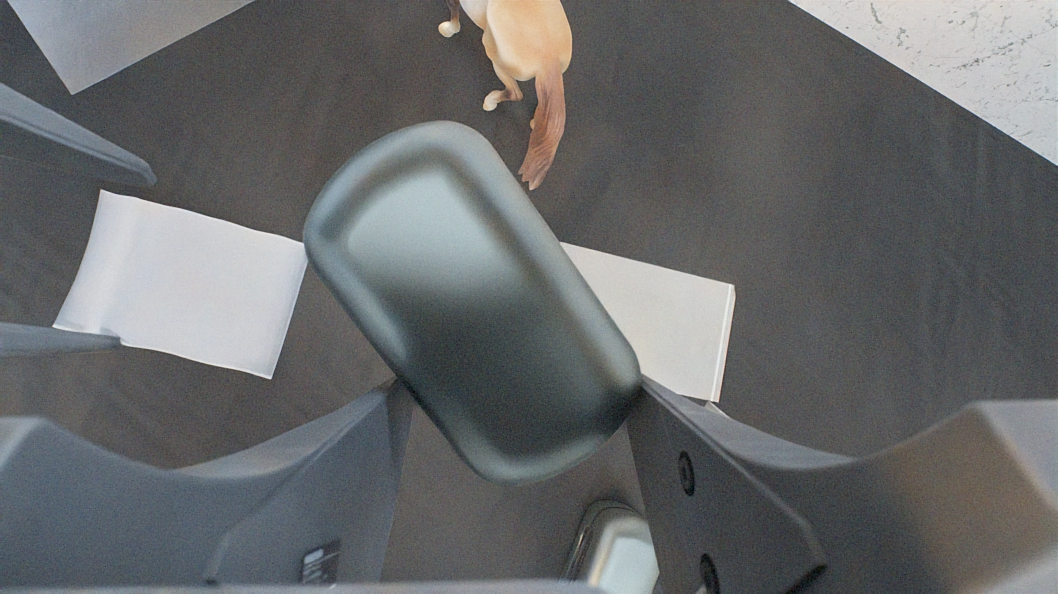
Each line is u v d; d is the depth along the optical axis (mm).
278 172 412
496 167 119
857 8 488
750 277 475
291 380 400
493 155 121
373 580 119
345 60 430
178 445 382
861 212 502
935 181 521
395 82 436
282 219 410
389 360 123
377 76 433
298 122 419
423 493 408
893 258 504
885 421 485
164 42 407
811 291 484
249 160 410
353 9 435
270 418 394
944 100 533
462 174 114
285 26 424
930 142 525
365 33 435
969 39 468
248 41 418
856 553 55
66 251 381
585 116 462
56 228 381
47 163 119
